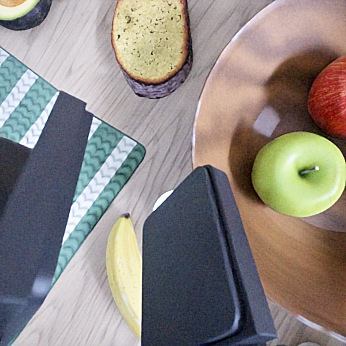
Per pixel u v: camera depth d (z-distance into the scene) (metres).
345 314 0.200
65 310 0.305
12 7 0.315
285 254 0.238
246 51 0.233
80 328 0.300
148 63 0.303
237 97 0.249
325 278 0.227
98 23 0.339
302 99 0.283
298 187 0.215
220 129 0.242
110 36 0.335
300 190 0.214
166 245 0.067
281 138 0.230
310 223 0.270
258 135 0.281
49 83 0.339
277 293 0.200
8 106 0.343
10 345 0.308
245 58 0.236
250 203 0.259
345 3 0.231
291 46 0.249
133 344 0.289
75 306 0.304
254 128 0.279
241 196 0.253
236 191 0.250
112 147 0.316
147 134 0.313
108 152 0.316
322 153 0.214
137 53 0.306
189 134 0.305
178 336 0.051
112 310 0.297
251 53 0.237
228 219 0.056
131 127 0.317
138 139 0.314
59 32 0.346
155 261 0.068
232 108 0.249
